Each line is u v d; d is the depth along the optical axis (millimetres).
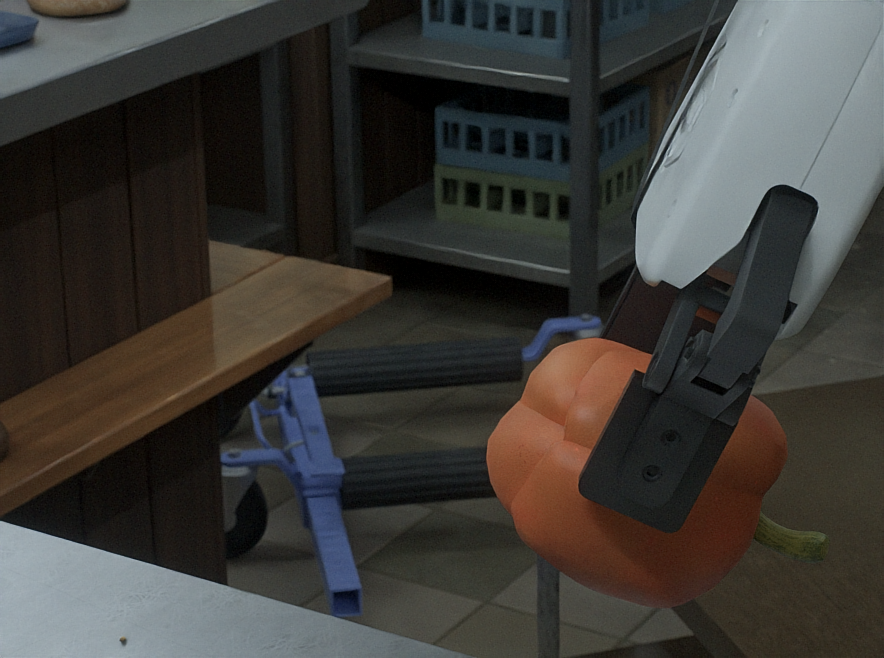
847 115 609
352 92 3874
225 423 3488
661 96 4136
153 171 2137
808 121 609
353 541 3170
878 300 4001
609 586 689
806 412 2453
